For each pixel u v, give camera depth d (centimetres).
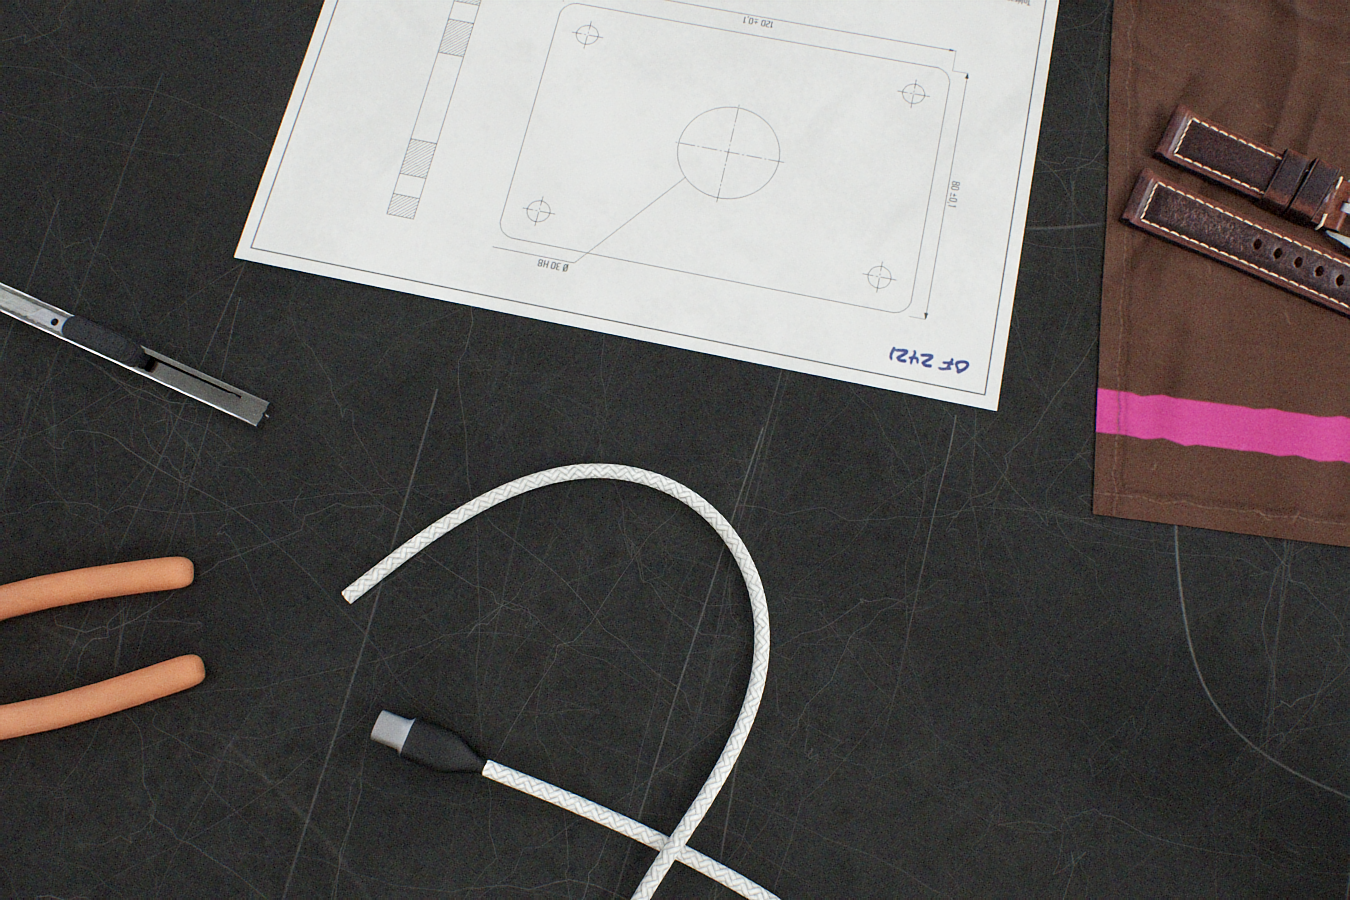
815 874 36.7
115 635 39.0
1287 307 41.6
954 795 37.3
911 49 44.6
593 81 44.5
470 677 38.5
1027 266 42.2
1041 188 43.1
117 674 38.7
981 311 41.6
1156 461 40.1
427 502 40.1
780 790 37.4
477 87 44.5
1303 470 39.9
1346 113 43.6
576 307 41.9
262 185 43.3
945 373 41.0
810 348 41.4
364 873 36.9
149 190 43.5
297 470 40.5
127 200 43.4
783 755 37.7
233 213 43.2
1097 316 41.7
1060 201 42.9
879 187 43.1
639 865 36.8
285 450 40.7
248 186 43.5
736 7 45.3
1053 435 40.5
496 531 39.8
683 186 43.2
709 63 44.6
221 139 44.1
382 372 41.5
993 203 42.8
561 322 41.7
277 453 40.7
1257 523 39.5
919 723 37.9
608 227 42.8
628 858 36.9
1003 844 36.9
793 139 43.7
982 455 40.3
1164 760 37.5
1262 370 40.9
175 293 42.4
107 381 41.5
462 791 37.5
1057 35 44.8
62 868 37.0
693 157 43.6
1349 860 36.6
